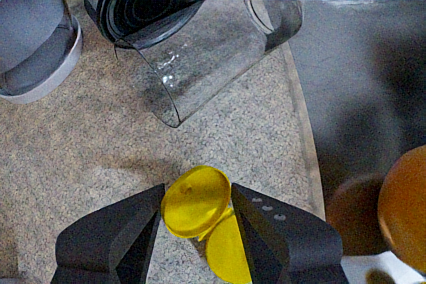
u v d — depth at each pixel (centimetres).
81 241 7.0
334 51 20.3
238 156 16.8
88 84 18.3
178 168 16.5
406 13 22.9
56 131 17.2
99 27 14.4
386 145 17.7
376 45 21.0
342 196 16.5
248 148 17.0
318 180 16.4
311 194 16.1
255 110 17.8
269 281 9.8
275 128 17.4
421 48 21.3
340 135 17.8
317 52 20.1
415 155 11.7
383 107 18.7
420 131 18.2
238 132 17.3
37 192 15.9
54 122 17.4
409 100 19.2
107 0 12.6
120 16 14.7
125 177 16.3
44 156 16.6
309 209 15.8
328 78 19.3
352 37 21.0
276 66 18.9
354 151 17.5
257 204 10.4
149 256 11.4
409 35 21.8
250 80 18.5
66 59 16.9
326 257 6.9
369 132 18.0
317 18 21.5
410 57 20.8
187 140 17.1
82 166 16.5
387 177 13.5
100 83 18.3
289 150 17.0
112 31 15.5
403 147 17.7
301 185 16.3
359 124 18.2
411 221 10.4
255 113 17.7
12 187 15.9
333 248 6.9
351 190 16.6
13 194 15.8
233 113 17.7
